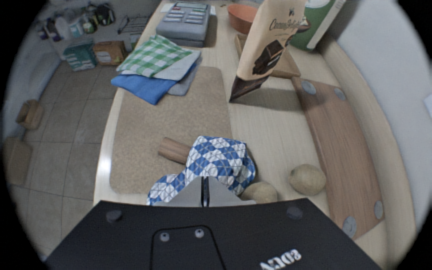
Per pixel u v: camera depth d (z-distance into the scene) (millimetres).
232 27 370
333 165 218
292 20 134
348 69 319
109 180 161
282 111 262
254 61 172
